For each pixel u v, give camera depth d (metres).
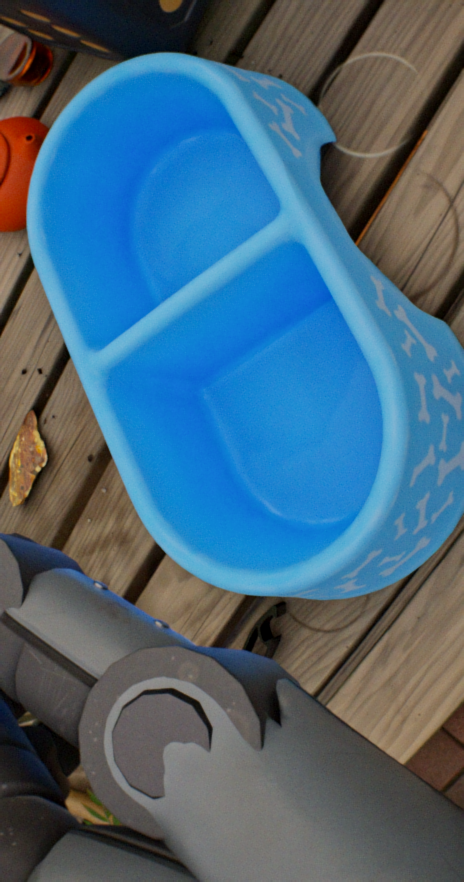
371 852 0.069
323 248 0.350
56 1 0.372
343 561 0.350
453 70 0.402
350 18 0.424
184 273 0.479
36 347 0.549
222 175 0.463
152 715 0.082
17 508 0.562
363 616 0.432
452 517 0.394
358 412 0.425
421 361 0.358
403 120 0.412
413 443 0.340
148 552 0.504
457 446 0.374
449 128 0.399
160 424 0.437
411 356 0.353
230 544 0.407
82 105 0.423
